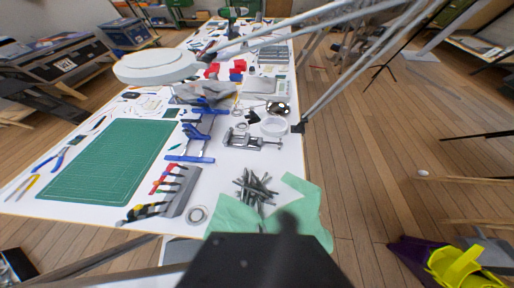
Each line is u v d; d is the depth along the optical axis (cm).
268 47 94.8
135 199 36.3
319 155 120.1
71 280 29.4
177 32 342.6
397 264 76.7
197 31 117.2
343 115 149.8
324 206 95.4
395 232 85.5
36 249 84.4
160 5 316.6
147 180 39.4
